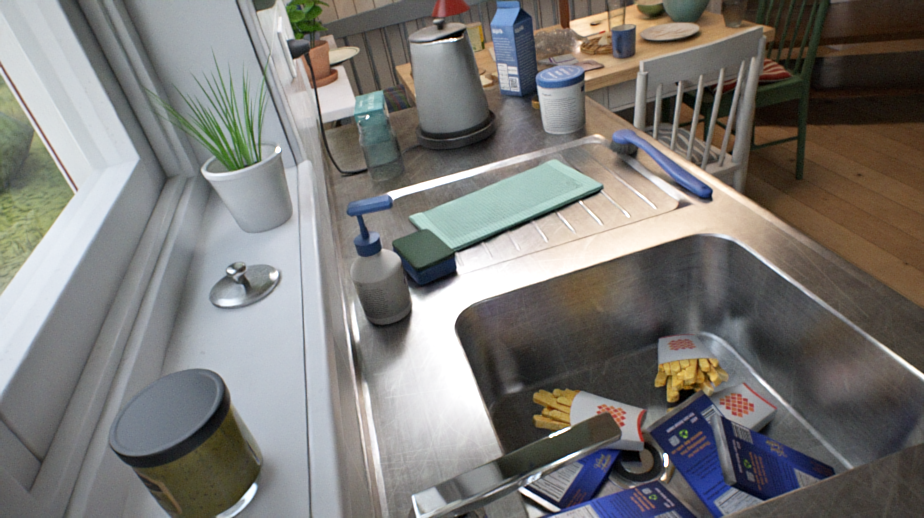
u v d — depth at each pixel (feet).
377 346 2.435
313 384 1.445
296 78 3.879
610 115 3.980
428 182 3.648
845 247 6.934
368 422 2.092
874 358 1.998
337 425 1.357
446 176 3.669
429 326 2.481
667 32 6.922
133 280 1.735
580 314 2.728
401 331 2.487
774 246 2.499
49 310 1.374
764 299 2.496
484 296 2.582
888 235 6.970
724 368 2.724
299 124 3.084
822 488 1.598
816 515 1.542
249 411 1.408
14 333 1.315
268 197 2.111
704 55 5.083
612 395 2.714
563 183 3.305
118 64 2.162
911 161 8.190
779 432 2.397
